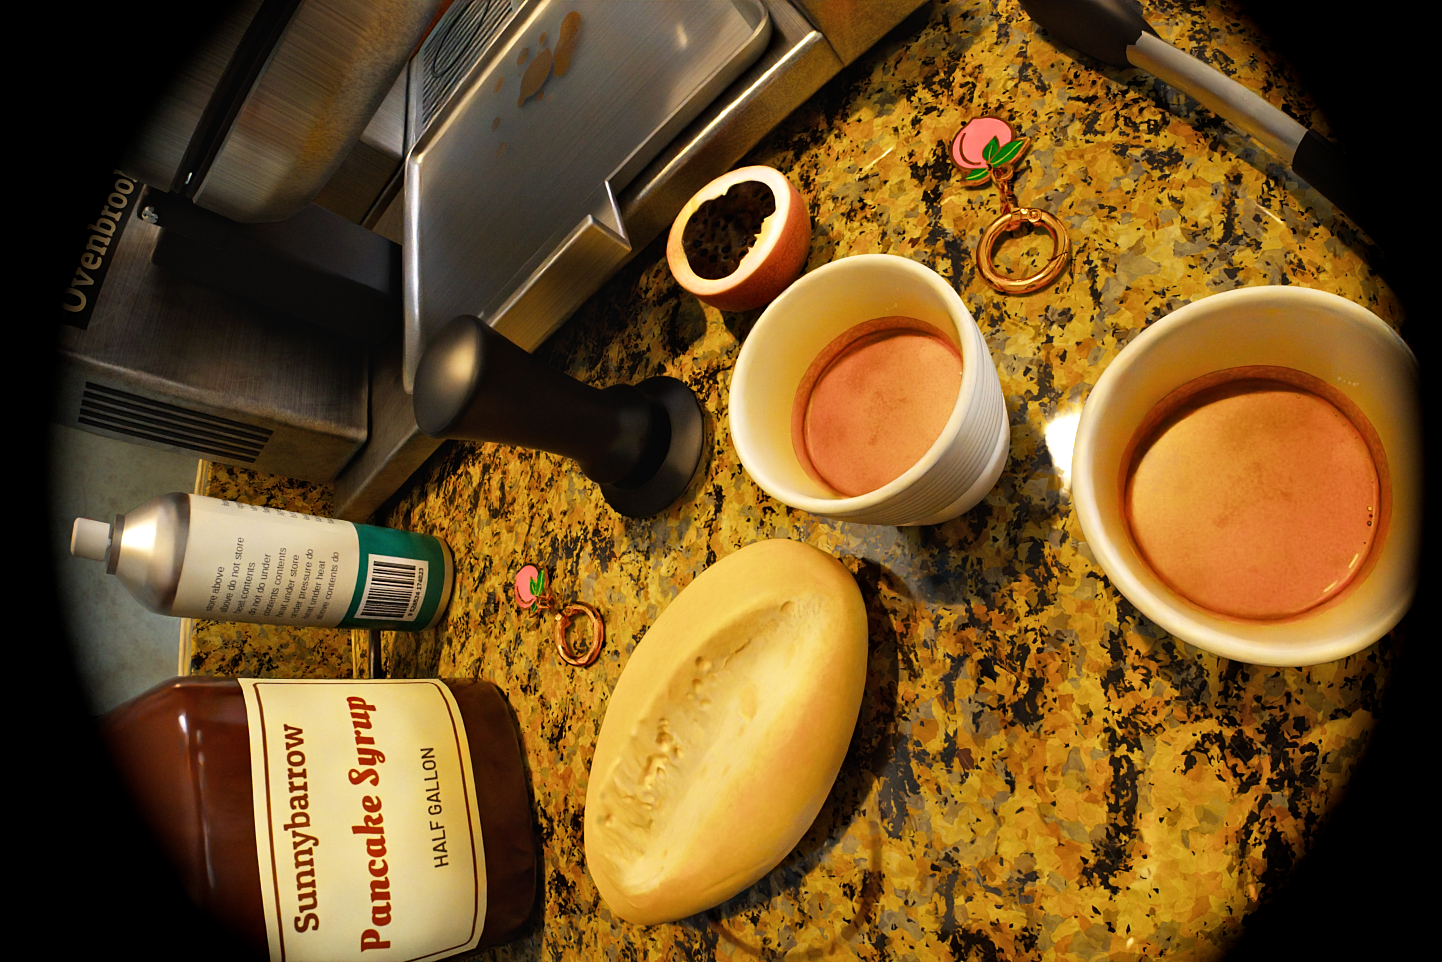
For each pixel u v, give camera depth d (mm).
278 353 335
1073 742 146
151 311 279
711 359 252
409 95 513
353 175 458
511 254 297
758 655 164
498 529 319
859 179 226
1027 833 147
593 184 266
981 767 158
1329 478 101
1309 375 102
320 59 175
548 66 325
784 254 204
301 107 184
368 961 181
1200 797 126
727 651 162
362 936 180
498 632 300
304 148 197
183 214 249
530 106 329
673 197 252
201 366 292
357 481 362
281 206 226
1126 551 109
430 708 246
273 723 195
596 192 245
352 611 291
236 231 288
